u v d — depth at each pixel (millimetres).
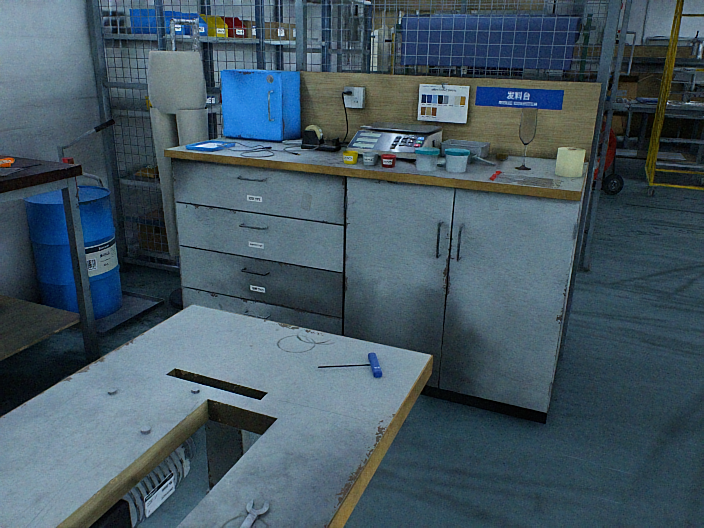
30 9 2856
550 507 1805
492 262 2035
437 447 2067
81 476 782
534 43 4821
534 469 1969
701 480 1936
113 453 827
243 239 2421
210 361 1075
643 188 6198
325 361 1084
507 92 2379
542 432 2162
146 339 1150
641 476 1948
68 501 739
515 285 2029
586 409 2309
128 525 880
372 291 2253
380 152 2281
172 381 1008
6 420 894
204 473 1914
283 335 1179
